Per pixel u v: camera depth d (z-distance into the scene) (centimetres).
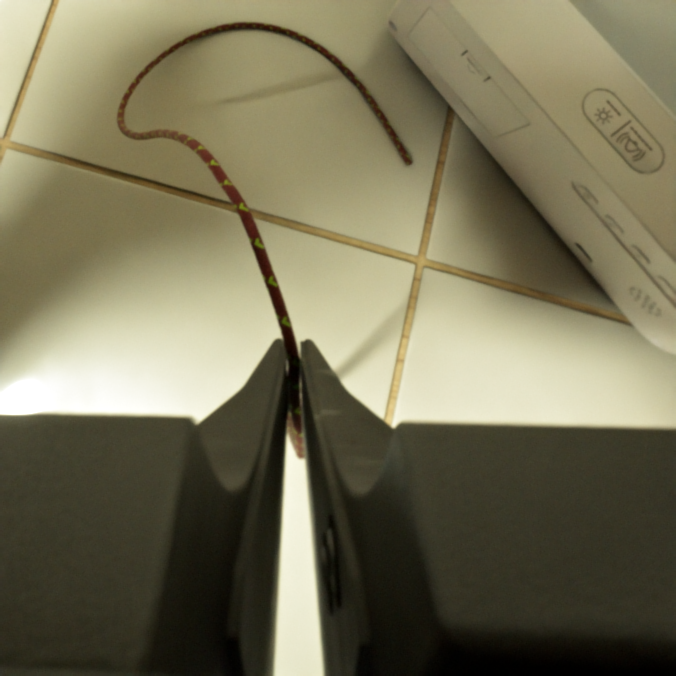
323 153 28.1
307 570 24.4
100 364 26.4
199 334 26.6
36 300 27.1
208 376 26.2
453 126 28.2
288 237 27.3
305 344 13.4
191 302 26.9
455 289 26.6
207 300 26.9
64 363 26.5
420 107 28.4
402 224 27.3
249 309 26.7
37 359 26.6
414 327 26.3
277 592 10.5
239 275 27.0
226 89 28.9
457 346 26.1
